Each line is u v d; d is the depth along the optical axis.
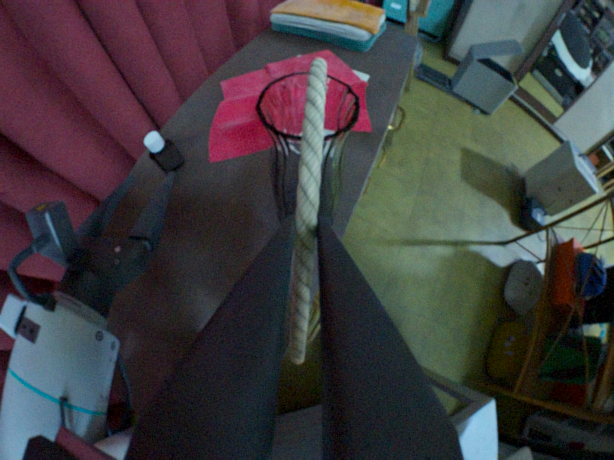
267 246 0.095
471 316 0.924
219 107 0.388
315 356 0.907
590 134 0.913
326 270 0.082
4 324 0.071
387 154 1.191
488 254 1.014
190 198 0.340
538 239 1.026
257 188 0.342
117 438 0.077
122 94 0.327
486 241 1.036
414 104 1.317
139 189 0.349
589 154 1.044
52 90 0.195
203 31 0.451
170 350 0.273
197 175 0.352
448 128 1.262
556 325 0.556
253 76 0.420
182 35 0.376
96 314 0.141
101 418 0.096
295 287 0.136
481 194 1.120
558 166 0.768
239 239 0.320
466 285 0.973
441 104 1.330
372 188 1.130
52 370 0.076
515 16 0.734
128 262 0.175
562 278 0.565
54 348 0.086
